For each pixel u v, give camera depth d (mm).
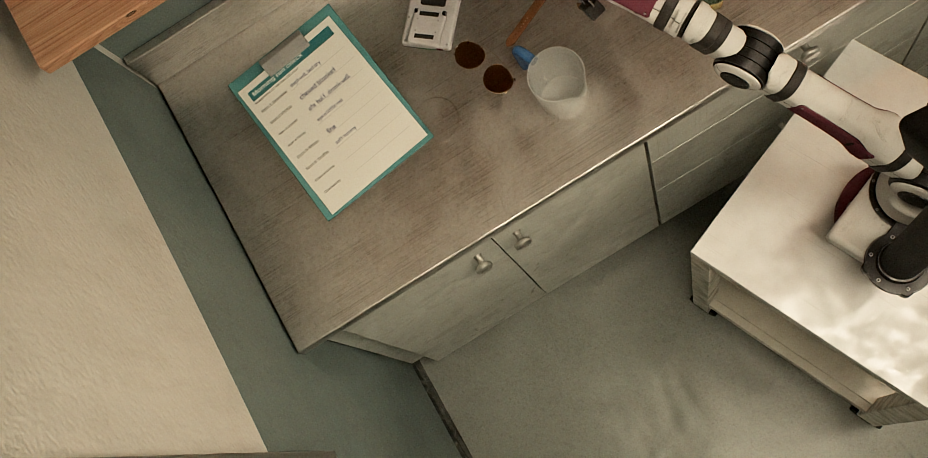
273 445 1400
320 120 1781
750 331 2223
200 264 1544
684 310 2467
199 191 1747
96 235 1273
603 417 2457
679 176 2099
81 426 998
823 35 1751
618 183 1905
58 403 985
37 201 1186
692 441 2403
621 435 2440
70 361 1047
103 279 1220
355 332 1865
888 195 1481
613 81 1685
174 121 1855
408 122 1744
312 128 1781
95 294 1179
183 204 1633
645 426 2432
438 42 1735
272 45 1838
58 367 1021
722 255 1749
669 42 1678
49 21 1319
